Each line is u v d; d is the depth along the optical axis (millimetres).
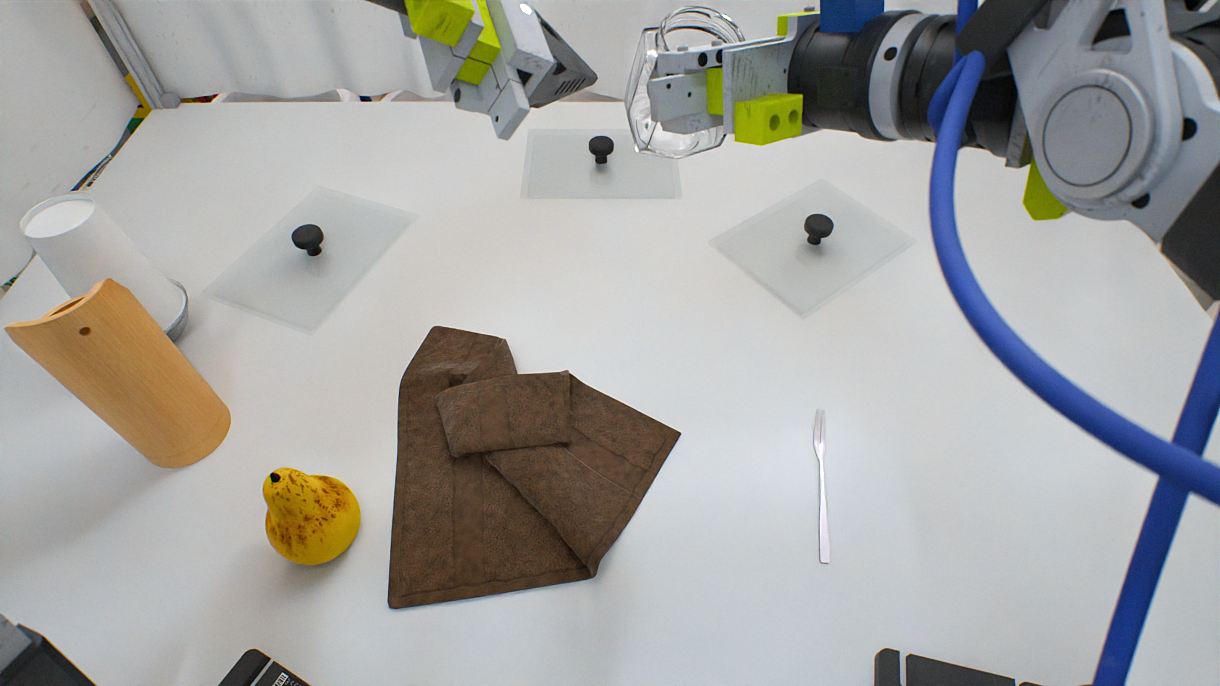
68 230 537
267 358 665
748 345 686
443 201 829
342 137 917
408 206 822
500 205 825
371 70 957
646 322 704
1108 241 802
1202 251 177
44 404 625
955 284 163
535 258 765
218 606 508
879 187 862
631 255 770
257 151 893
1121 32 247
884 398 645
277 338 682
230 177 856
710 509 568
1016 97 251
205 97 1840
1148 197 197
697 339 690
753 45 330
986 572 535
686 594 521
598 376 657
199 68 952
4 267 722
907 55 294
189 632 495
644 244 783
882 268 763
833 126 340
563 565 530
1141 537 163
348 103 973
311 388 642
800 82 334
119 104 918
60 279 568
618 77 965
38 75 773
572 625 504
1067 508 572
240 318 699
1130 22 184
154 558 531
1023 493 581
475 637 497
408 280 739
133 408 512
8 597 507
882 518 564
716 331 697
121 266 584
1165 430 625
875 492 580
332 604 511
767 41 335
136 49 898
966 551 546
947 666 479
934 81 276
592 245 780
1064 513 569
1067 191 213
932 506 572
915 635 502
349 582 522
